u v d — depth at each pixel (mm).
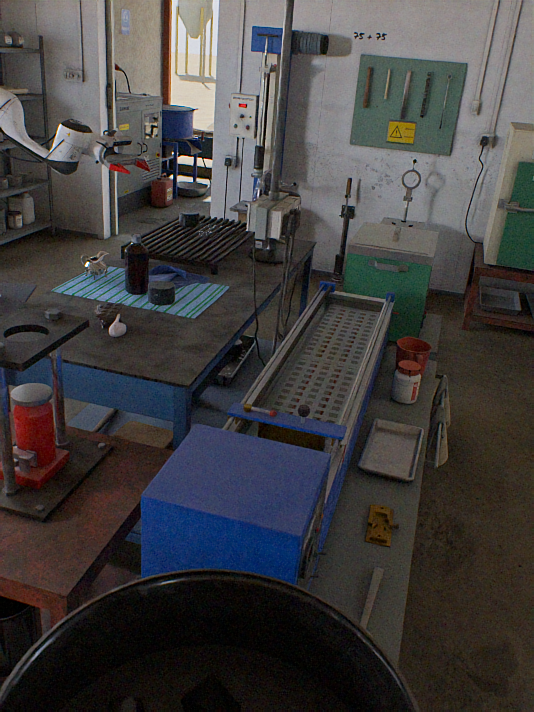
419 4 4472
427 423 2167
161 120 7145
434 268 5145
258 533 1139
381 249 2795
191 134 7572
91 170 5649
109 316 2162
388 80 4667
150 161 7088
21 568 1427
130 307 2357
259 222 2009
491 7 4361
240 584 1118
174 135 7370
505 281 5030
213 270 2748
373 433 2060
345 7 4606
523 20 4339
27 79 5489
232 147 5223
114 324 2103
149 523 1203
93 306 2339
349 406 1733
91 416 2776
